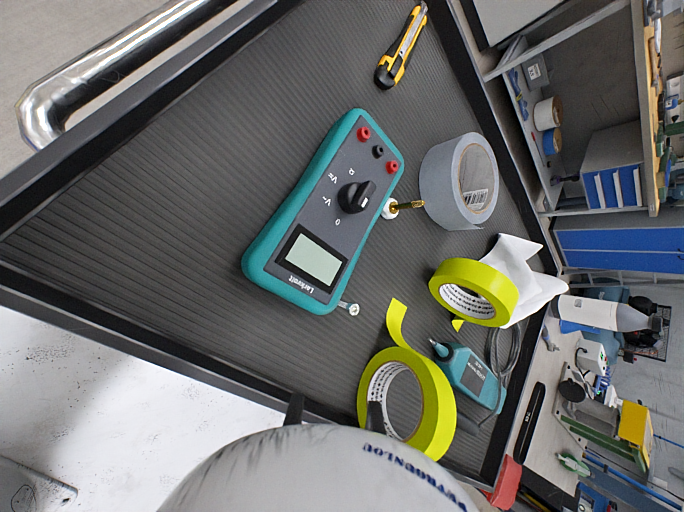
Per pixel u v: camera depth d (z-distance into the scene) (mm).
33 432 227
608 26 1829
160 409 281
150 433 277
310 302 183
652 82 1523
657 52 1625
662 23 1694
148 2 840
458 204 269
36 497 223
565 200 2898
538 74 2020
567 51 2047
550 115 2118
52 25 721
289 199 184
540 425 871
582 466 1030
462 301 312
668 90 1847
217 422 315
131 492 269
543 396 839
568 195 3040
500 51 2229
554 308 826
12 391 219
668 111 1934
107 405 255
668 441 2558
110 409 257
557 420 981
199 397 303
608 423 997
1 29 670
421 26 275
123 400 262
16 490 208
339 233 193
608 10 1373
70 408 240
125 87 815
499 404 369
